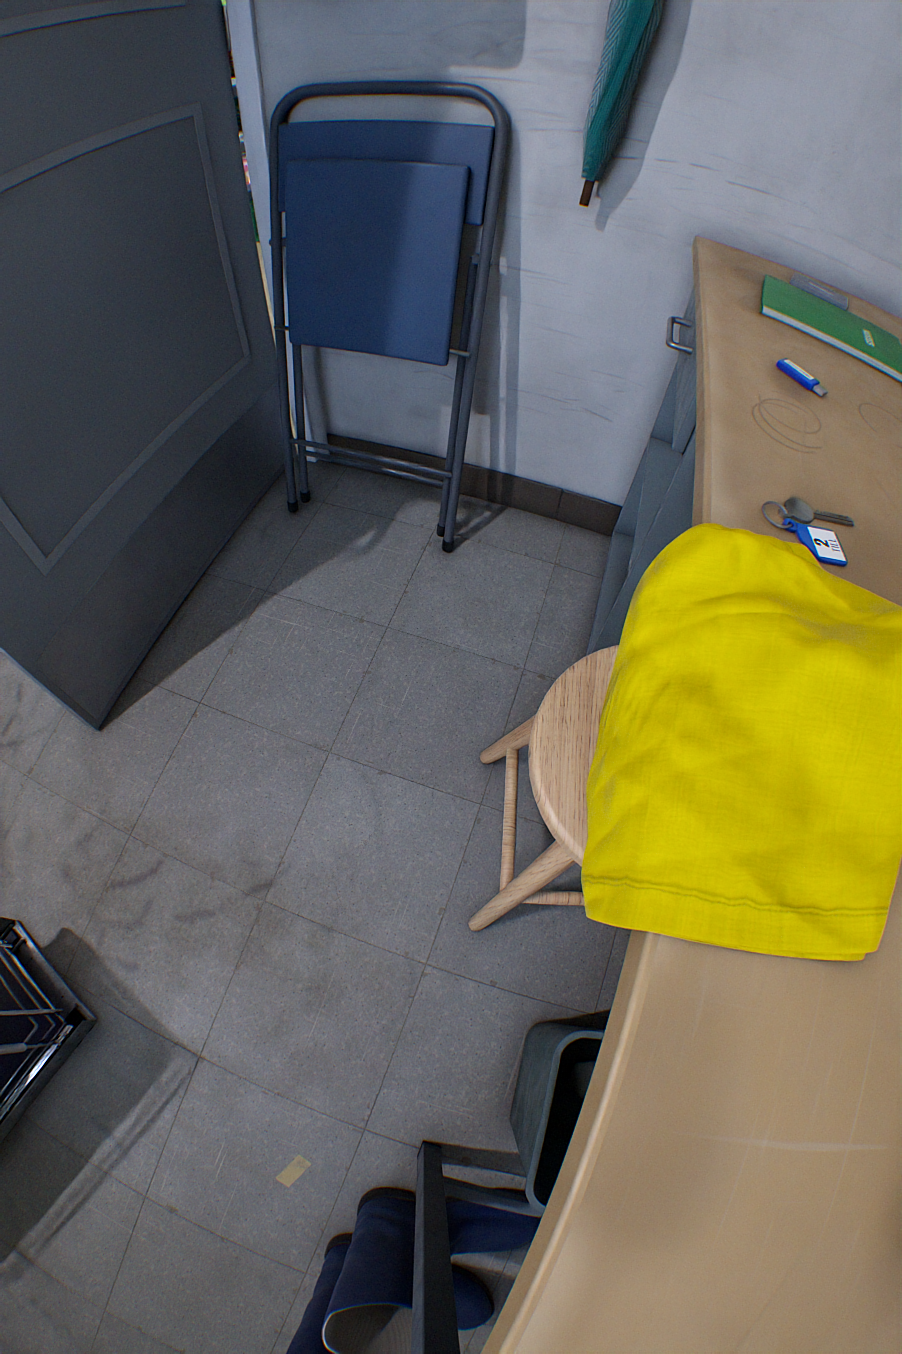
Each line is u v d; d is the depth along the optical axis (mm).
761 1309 119
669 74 467
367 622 1167
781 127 469
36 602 771
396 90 584
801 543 322
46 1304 455
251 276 941
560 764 552
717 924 207
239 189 780
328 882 908
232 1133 690
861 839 216
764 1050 182
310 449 1381
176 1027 770
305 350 1124
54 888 867
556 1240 147
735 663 253
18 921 828
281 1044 771
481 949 860
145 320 754
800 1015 188
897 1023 181
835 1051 179
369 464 1184
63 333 619
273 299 920
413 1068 762
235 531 1291
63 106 398
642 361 907
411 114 629
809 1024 186
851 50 324
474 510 1336
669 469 955
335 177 699
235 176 752
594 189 667
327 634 1150
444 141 634
